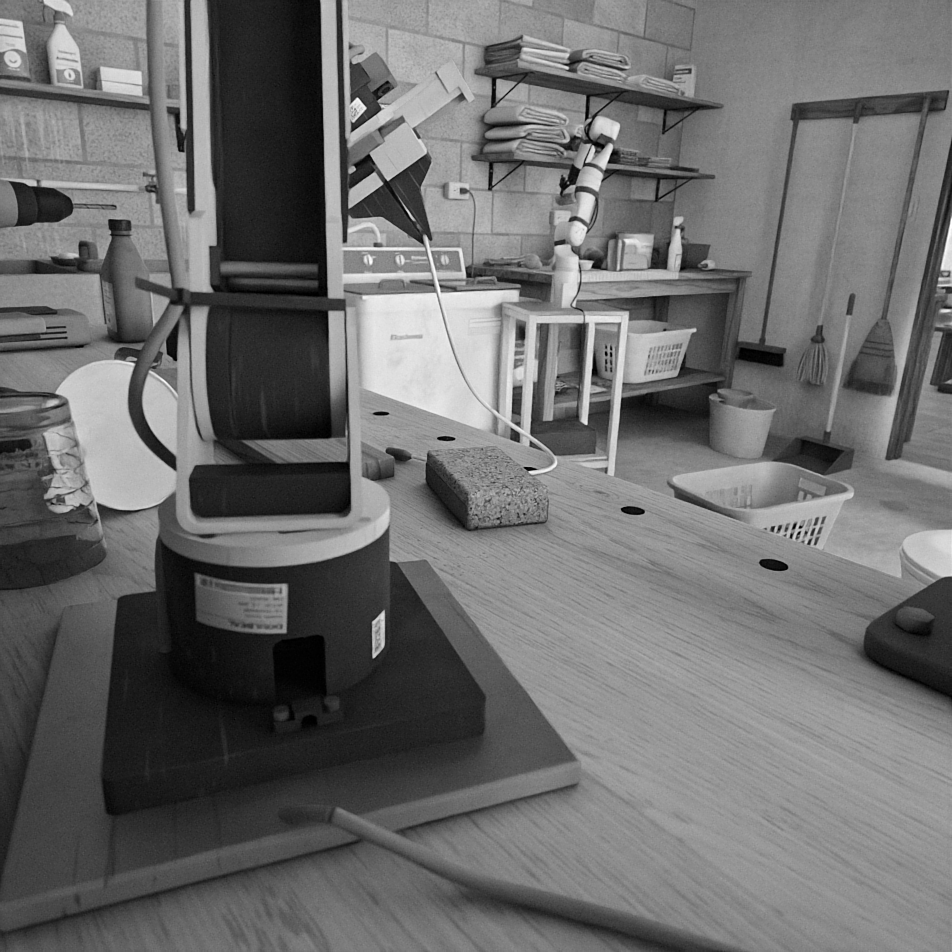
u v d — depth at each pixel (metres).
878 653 0.398
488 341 3.271
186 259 2.869
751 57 4.102
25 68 2.332
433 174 3.504
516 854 0.273
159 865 0.248
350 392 0.307
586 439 3.269
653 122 4.319
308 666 0.332
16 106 2.464
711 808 0.298
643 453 3.871
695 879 0.265
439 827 0.283
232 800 0.276
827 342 4.051
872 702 0.369
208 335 0.301
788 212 4.092
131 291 1.208
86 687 0.337
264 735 0.288
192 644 0.305
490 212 3.764
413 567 0.464
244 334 0.304
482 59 3.510
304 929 0.241
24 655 0.379
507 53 3.376
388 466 0.650
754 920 0.250
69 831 0.260
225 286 0.332
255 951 0.233
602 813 0.293
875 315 3.842
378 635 0.330
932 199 3.561
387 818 0.275
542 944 0.239
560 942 0.240
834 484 2.681
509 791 0.293
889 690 0.379
